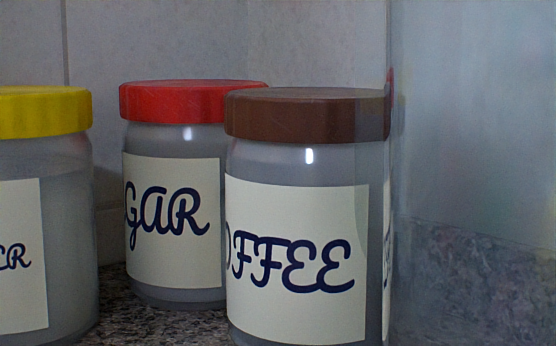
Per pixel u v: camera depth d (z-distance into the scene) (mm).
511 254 377
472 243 396
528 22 373
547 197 377
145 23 504
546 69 368
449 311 414
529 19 372
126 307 426
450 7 410
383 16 450
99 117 493
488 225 408
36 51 458
